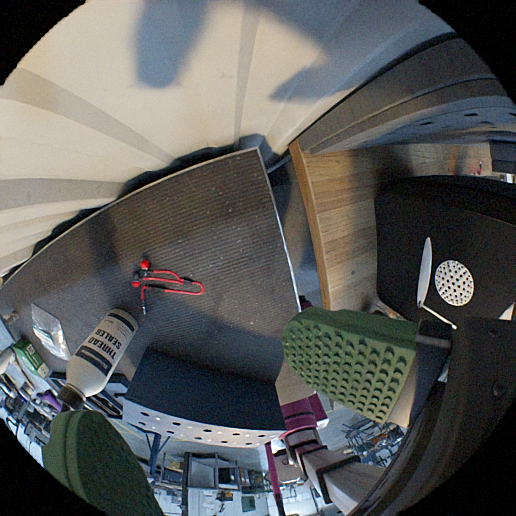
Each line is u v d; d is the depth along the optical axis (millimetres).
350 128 109
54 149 63
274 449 2542
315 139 162
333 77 75
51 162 71
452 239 118
